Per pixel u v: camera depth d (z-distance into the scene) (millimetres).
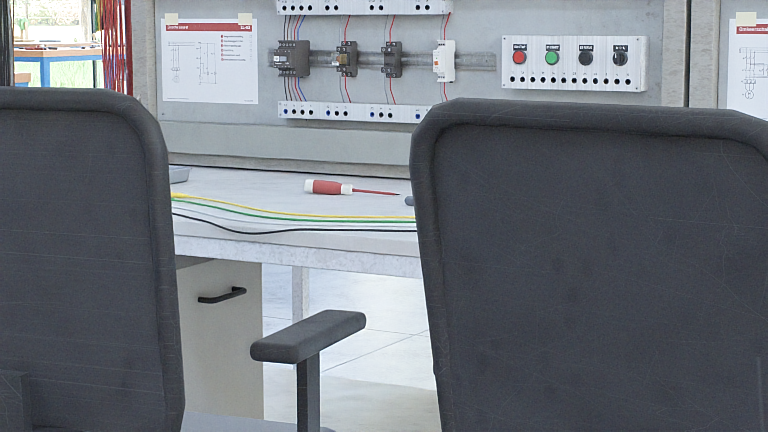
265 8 3220
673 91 2745
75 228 1777
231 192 2858
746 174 1322
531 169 1474
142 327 1774
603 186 1423
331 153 3114
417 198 1560
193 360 2810
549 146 1454
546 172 1463
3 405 1799
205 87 3327
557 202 1462
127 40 4410
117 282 1772
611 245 1432
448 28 2999
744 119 1297
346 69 3078
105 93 1698
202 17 3308
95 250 1773
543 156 1462
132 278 1763
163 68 3381
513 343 1537
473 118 1486
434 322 1591
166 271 1733
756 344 1352
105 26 4299
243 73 3269
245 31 3253
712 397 1394
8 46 3858
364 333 5029
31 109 1760
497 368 1558
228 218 2479
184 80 3354
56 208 1781
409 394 3379
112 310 1785
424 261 1576
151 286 1755
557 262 1478
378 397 3354
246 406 2993
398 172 3065
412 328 5107
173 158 3361
